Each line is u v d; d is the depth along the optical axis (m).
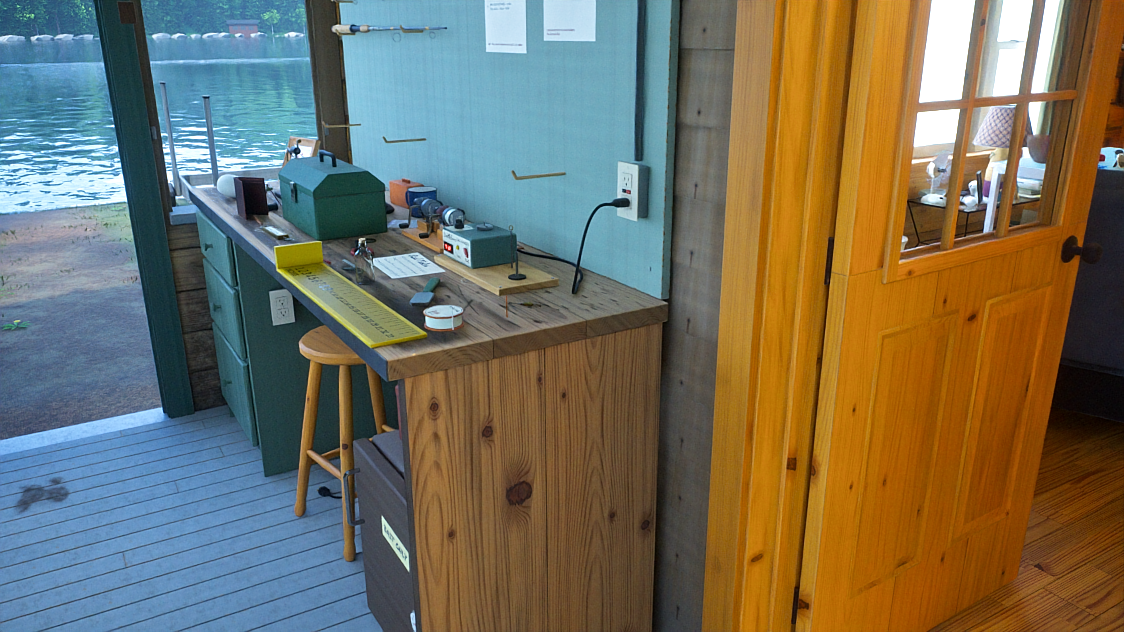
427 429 1.559
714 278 1.682
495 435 1.641
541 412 1.683
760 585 1.780
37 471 2.973
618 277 1.905
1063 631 2.152
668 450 1.916
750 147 1.490
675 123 1.679
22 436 3.223
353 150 3.325
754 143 1.480
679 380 1.824
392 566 1.958
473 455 1.627
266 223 2.529
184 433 3.246
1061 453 3.046
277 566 2.436
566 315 1.698
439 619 1.693
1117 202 2.760
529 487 1.719
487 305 1.763
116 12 2.902
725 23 1.526
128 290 5.040
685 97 1.653
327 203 2.292
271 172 7.904
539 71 2.041
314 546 2.529
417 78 2.671
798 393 1.656
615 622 1.959
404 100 2.793
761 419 1.639
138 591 2.331
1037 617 2.203
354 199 2.328
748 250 1.539
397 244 2.270
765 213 1.503
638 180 1.725
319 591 2.326
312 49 3.304
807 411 1.704
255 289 2.729
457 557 1.674
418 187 2.634
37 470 2.980
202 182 7.622
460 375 1.564
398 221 2.543
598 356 1.719
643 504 1.901
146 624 2.201
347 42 3.168
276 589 2.335
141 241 3.138
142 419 3.352
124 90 2.977
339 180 2.292
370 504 2.027
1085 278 2.925
